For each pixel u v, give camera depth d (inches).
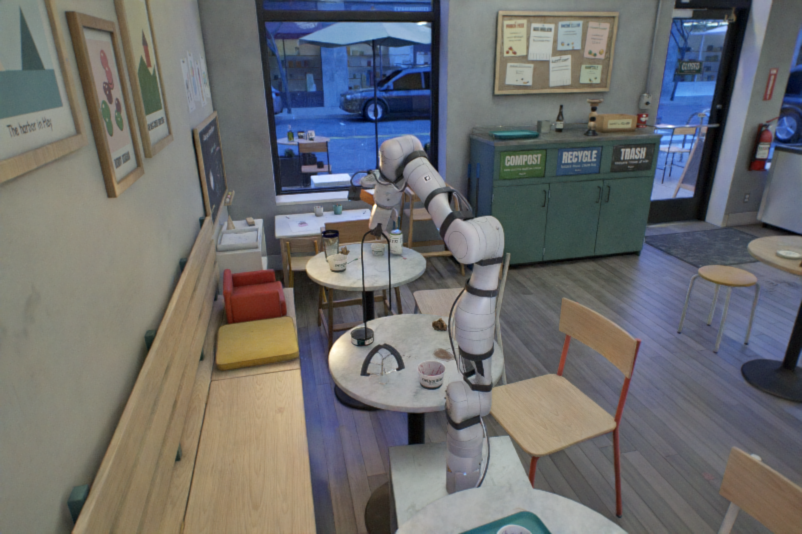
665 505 82.14
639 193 175.63
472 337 45.61
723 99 207.45
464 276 170.55
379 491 84.39
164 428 58.56
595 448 94.35
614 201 174.42
